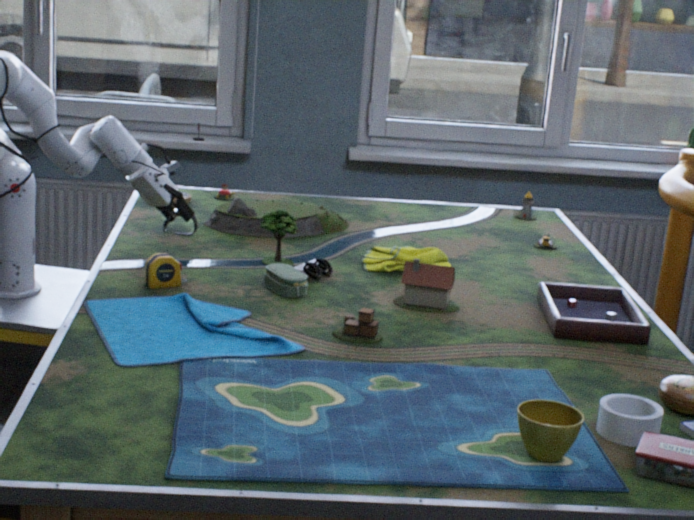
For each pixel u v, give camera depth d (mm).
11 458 1656
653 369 2195
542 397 2014
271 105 4061
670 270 3601
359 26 3999
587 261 2893
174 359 2052
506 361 2178
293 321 2303
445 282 2422
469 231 3093
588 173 4095
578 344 2298
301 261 2708
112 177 4106
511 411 1946
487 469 1728
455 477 1693
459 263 2790
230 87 4069
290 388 1970
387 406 1927
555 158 4199
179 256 2673
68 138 3969
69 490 1581
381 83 4091
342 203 3290
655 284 4270
